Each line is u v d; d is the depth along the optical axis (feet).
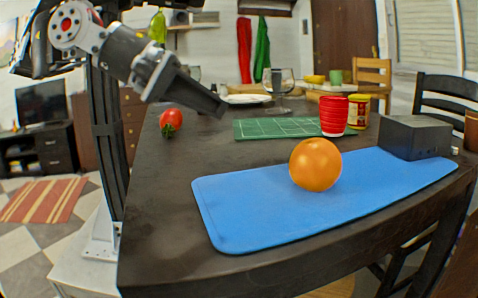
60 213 4.987
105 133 1.768
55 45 0.679
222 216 0.926
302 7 9.361
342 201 0.974
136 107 7.547
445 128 1.283
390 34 5.565
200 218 0.941
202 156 1.615
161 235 0.828
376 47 6.135
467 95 2.292
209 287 0.653
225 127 2.334
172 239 0.809
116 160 1.830
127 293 0.582
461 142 1.591
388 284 2.076
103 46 0.738
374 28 6.030
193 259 0.713
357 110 2.080
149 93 0.675
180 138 2.032
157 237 0.815
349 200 0.975
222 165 1.461
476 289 1.131
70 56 0.720
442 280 1.606
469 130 1.364
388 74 4.447
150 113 3.241
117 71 0.788
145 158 1.597
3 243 3.277
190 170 1.400
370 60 4.898
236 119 2.566
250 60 9.457
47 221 4.547
